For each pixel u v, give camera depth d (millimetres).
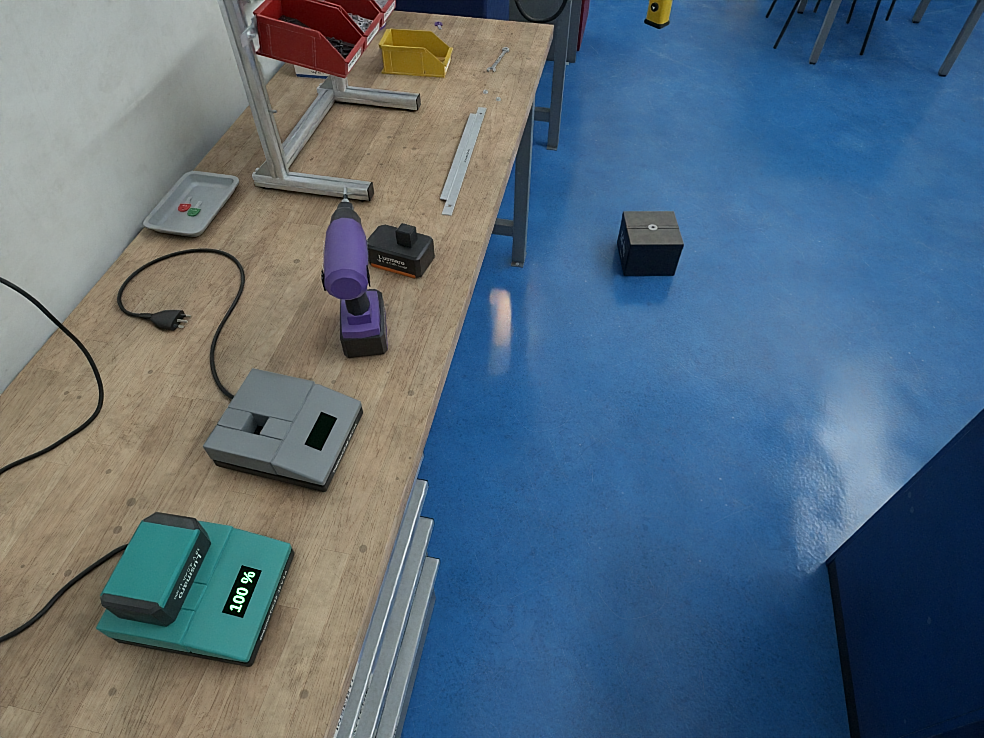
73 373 1074
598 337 2333
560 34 2701
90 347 1111
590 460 2006
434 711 1558
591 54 3735
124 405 1033
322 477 909
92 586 847
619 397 2161
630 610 1713
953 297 2468
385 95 1589
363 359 1095
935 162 3045
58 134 1138
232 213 1348
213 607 776
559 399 2155
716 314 2408
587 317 2396
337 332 1135
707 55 3731
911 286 2506
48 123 1115
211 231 1310
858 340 2327
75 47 1145
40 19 1068
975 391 2181
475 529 1858
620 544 1831
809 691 1589
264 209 1357
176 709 755
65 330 958
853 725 1520
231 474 954
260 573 814
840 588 1684
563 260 2598
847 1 4218
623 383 2199
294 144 1451
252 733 739
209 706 757
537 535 1847
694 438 2058
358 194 1361
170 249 1275
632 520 1877
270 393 972
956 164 3035
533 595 1738
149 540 767
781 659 1636
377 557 873
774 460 2007
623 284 2510
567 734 1528
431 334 1132
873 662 1469
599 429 2079
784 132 3208
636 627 1685
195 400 1040
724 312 2415
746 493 1934
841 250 2641
